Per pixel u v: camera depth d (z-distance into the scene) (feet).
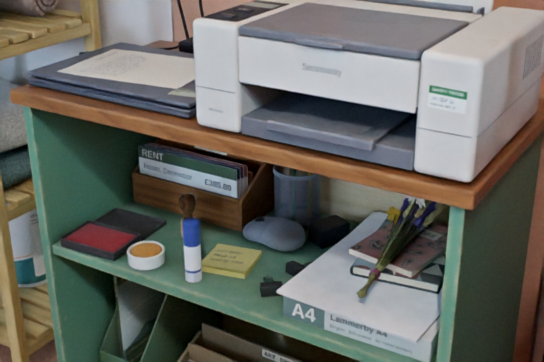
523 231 3.991
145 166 4.816
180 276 4.093
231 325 5.516
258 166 4.661
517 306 4.260
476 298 3.424
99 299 4.866
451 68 2.804
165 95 3.711
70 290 4.624
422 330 3.423
